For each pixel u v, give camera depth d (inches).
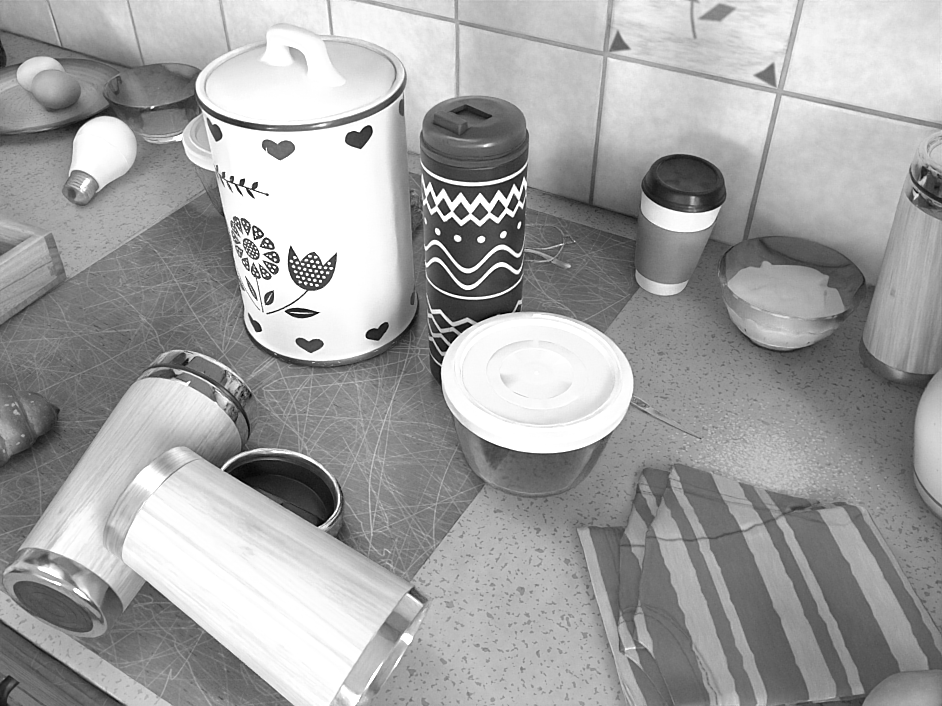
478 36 33.62
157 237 34.24
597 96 32.44
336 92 24.18
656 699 19.89
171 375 23.47
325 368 28.58
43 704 28.49
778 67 28.52
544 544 23.45
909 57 26.42
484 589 22.47
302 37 24.18
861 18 26.50
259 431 26.58
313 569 18.51
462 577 22.74
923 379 27.18
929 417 22.69
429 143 22.69
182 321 30.47
